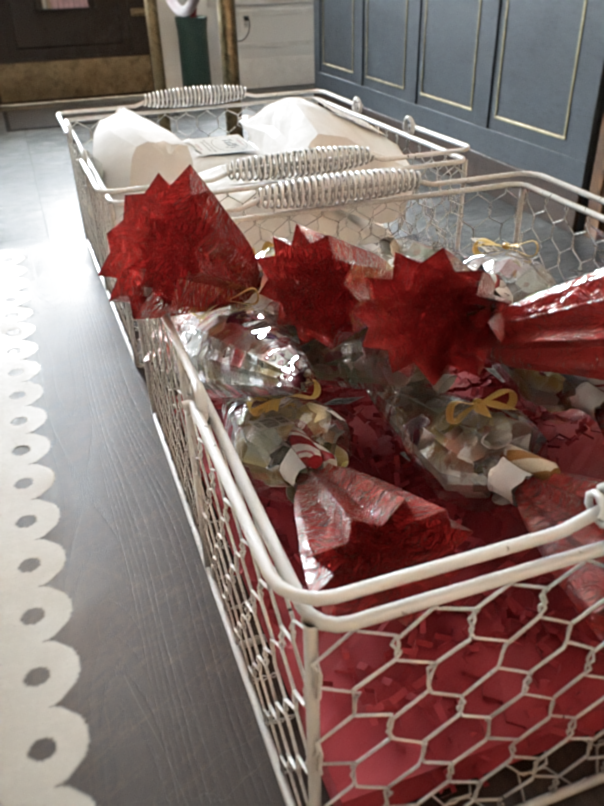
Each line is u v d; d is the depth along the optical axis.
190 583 0.397
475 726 0.297
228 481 0.234
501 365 0.484
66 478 0.480
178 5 2.551
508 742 0.292
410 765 0.284
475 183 2.666
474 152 2.632
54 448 0.509
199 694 0.338
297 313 0.420
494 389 0.507
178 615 0.378
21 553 0.420
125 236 0.363
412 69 2.933
